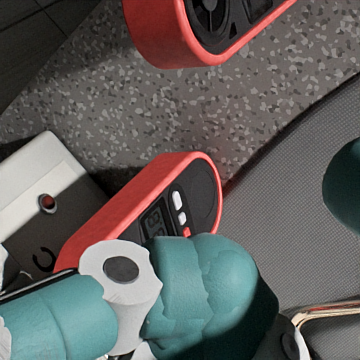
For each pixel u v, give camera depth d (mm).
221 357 147
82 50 399
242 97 370
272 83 360
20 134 444
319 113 355
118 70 395
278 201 385
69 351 130
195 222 373
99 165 428
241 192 393
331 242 382
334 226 378
